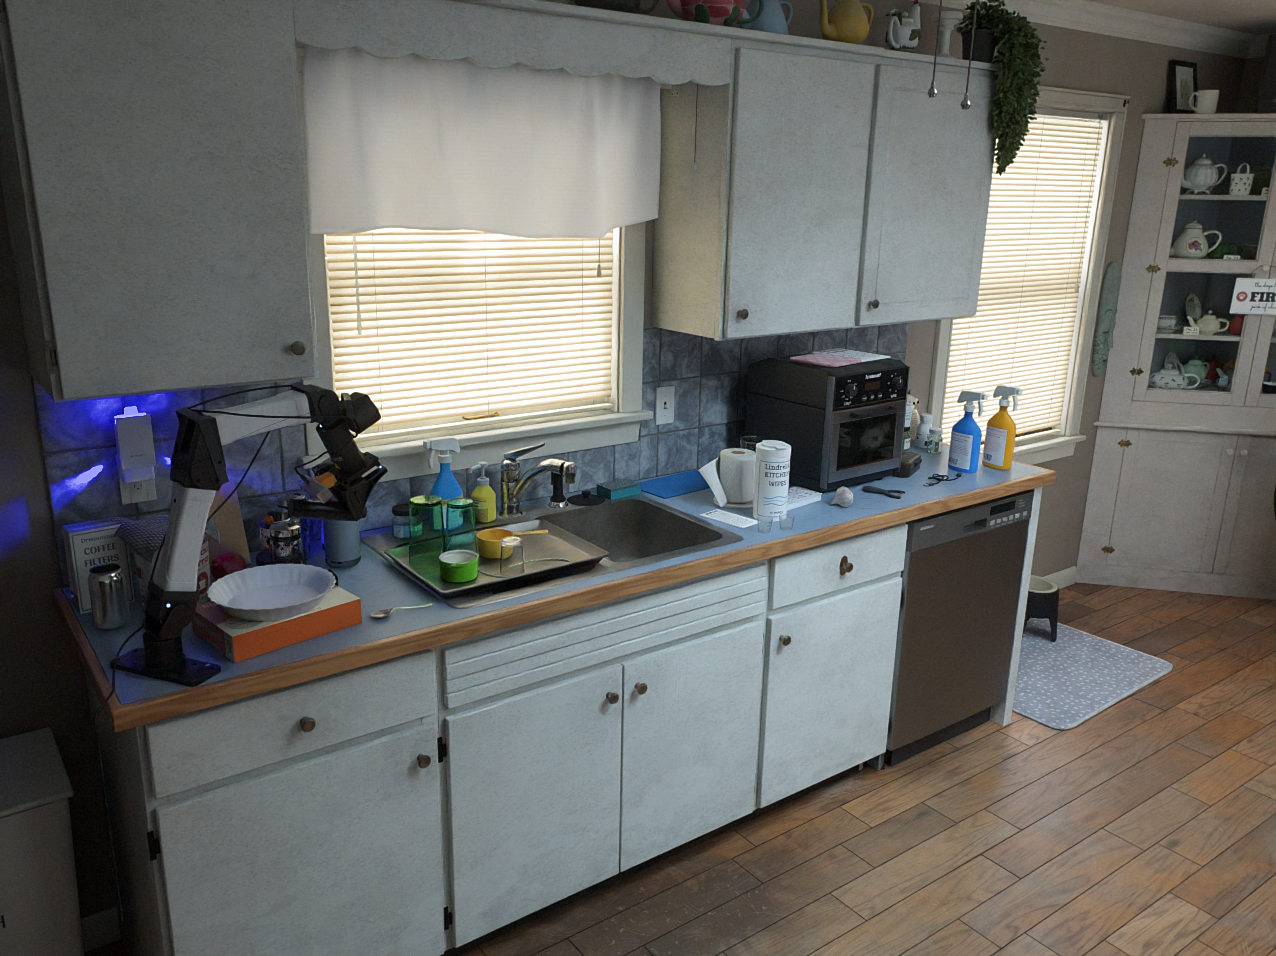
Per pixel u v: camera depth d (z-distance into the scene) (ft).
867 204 9.787
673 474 10.460
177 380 6.445
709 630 8.497
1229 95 15.260
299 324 6.814
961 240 10.709
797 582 8.916
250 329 6.635
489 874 7.617
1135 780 10.622
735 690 8.767
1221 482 15.147
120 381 6.254
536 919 8.439
